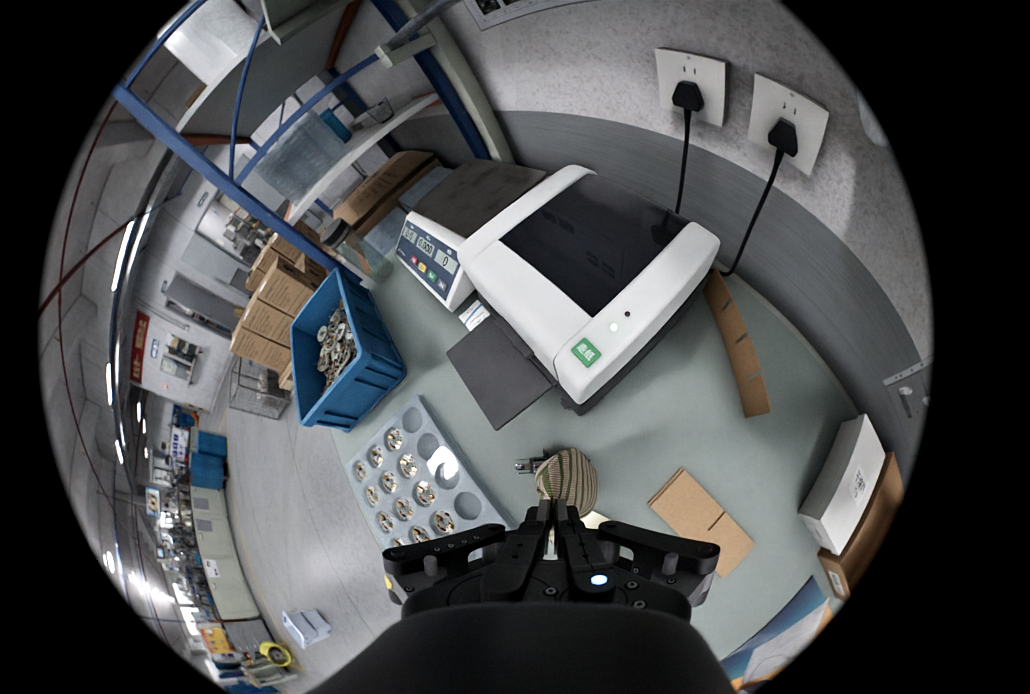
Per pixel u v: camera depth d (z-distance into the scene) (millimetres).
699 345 261
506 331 268
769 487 141
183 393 3179
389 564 62
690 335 271
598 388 210
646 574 54
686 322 279
